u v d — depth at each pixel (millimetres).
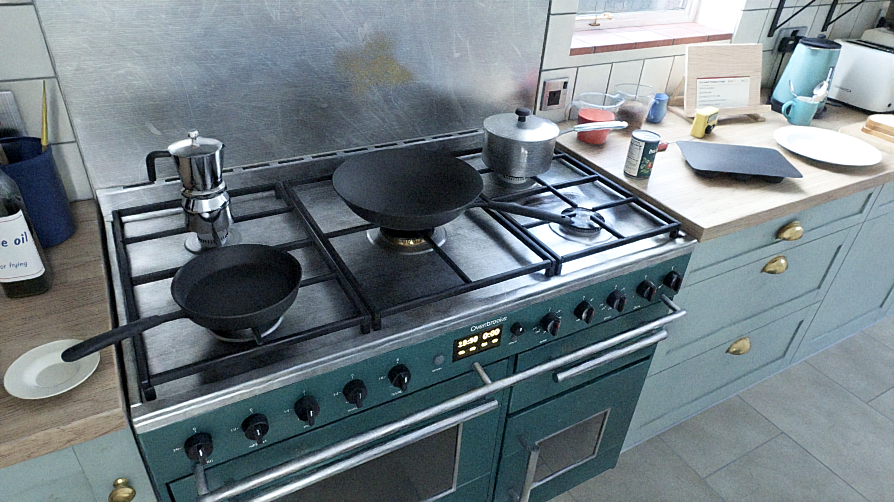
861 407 2069
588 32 1771
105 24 1047
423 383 1036
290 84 1267
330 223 1238
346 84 1330
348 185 1187
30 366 777
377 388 981
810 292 1774
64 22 1017
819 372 2209
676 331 1479
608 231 1209
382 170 1261
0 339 836
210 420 837
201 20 1119
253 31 1175
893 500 1756
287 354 903
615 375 1388
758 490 1758
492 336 1062
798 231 1462
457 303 1034
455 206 1188
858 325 2171
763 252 1475
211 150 1032
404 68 1381
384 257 1143
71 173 1138
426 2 1324
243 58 1192
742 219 1286
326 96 1321
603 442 1549
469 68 1469
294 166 1341
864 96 1925
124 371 891
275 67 1233
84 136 1122
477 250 1183
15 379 754
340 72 1308
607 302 1189
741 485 1769
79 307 904
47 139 988
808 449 1899
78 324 872
